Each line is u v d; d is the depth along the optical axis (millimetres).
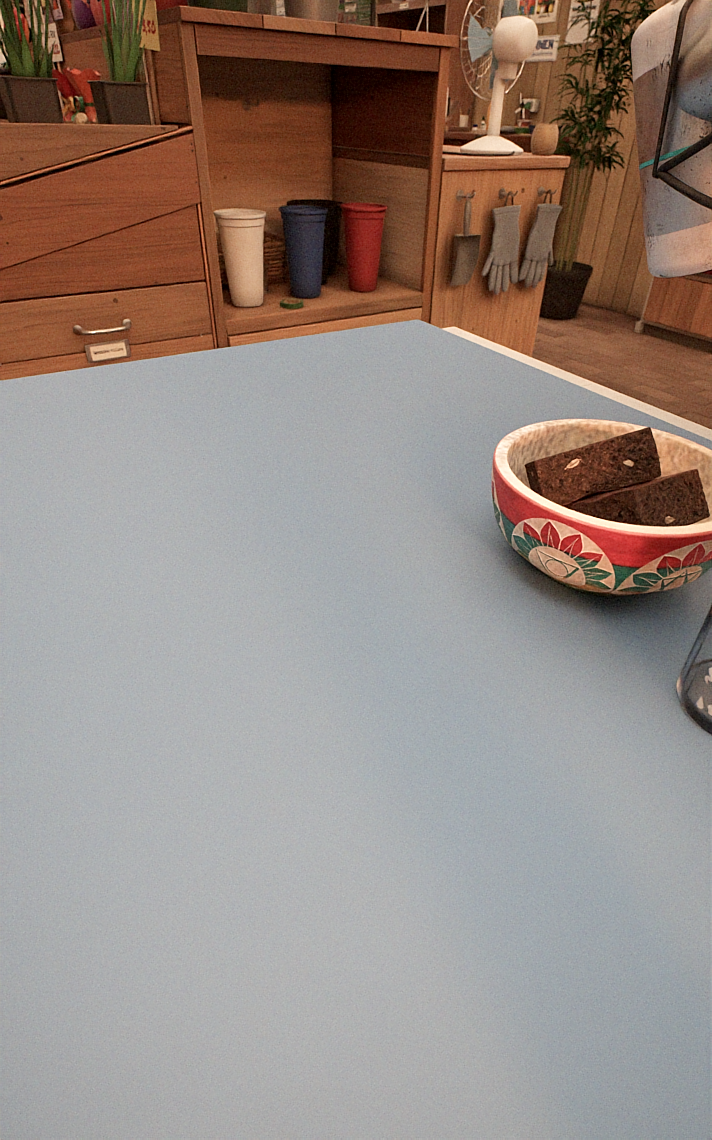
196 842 271
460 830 279
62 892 252
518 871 265
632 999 227
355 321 1789
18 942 237
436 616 397
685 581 379
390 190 1876
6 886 254
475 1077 208
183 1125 196
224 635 377
